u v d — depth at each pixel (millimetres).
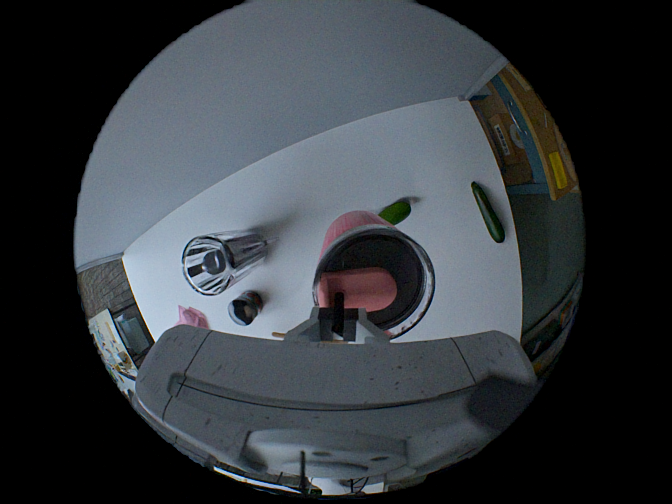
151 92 166
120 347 1026
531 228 1269
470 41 211
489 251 614
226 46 171
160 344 92
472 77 403
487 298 634
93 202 268
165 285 758
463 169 592
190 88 218
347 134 616
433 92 505
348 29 210
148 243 743
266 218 674
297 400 74
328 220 656
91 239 394
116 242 609
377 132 606
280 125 480
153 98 182
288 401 74
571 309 1035
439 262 638
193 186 599
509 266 611
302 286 690
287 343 107
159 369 75
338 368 91
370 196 635
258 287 707
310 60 274
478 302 639
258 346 103
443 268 639
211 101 278
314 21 178
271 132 499
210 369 84
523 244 1295
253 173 660
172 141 323
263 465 60
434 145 593
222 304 732
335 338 704
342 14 170
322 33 210
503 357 79
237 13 109
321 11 157
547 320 1215
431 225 627
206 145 413
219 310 738
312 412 71
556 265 1258
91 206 270
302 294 694
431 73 387
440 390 73
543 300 1316
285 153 642
